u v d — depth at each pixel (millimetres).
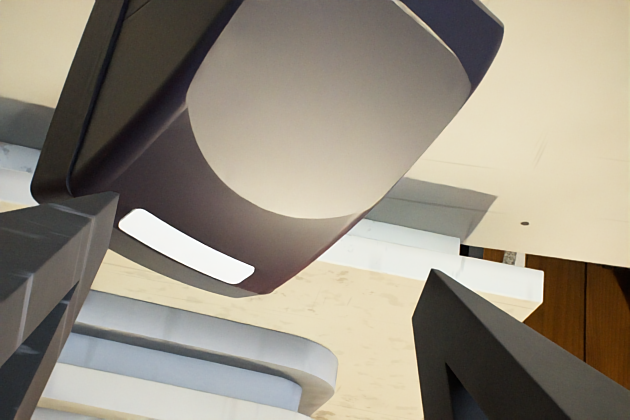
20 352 127
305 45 228
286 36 225
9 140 525
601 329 2260
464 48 246
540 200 500
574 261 2331
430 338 151
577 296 2293
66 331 138
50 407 546
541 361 125
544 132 444
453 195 508
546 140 449
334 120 243
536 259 2332
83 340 568
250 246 260
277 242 261
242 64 225
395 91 244
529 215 516
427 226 545
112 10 260
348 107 242
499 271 489
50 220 127
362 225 544
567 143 449
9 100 487
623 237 524
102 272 534
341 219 262
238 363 577
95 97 249
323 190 254
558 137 446
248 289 277
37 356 127
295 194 251
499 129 446
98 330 557
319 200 255
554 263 2328
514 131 446
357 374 634
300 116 238
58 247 118
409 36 237
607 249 539
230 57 223
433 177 494
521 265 1139
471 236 548
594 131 438
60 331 134
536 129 442
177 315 566
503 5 371
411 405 680
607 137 441
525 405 118
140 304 563
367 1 227
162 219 247
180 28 230
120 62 247
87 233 132
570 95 416
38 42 438
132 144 230
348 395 681
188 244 255
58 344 135
